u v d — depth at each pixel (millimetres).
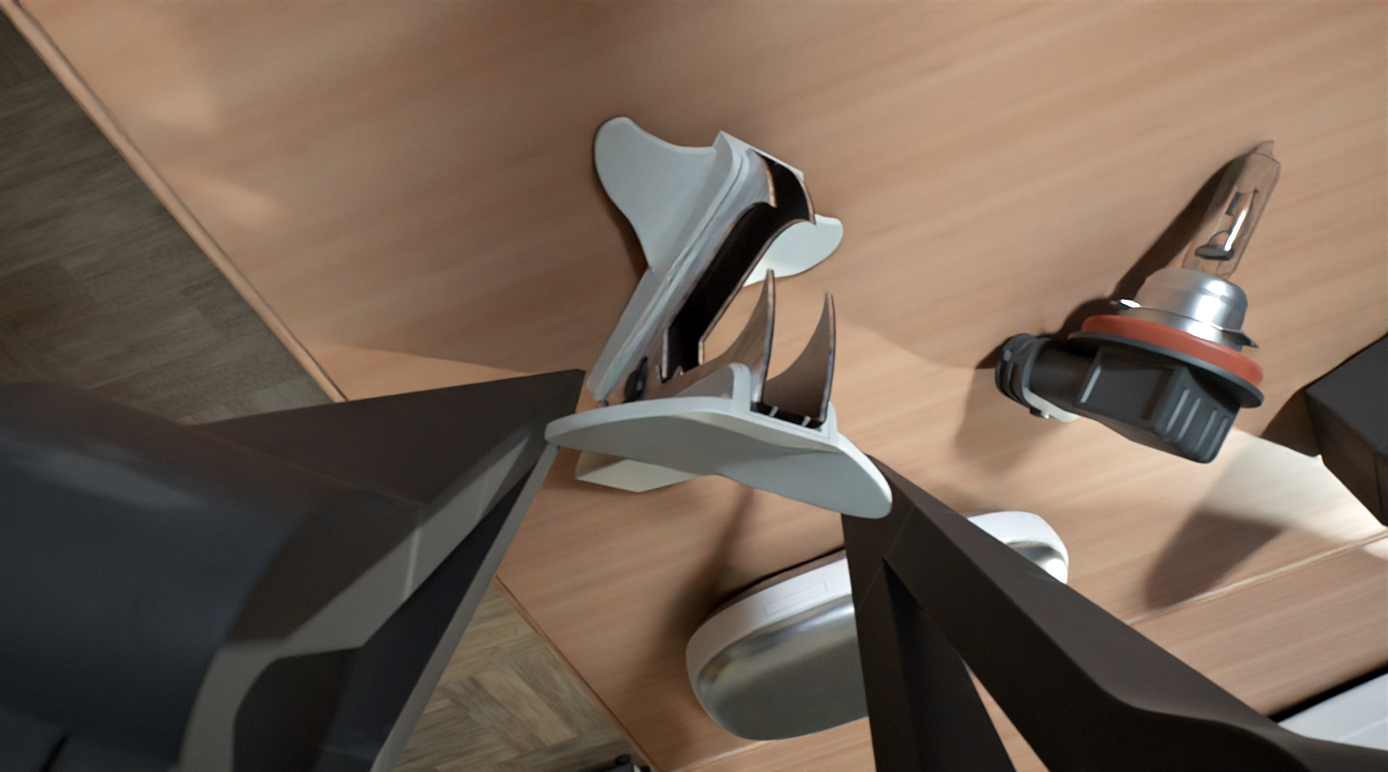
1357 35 113
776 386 87
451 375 120
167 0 79
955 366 143
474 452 62
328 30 85
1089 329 125
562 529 151
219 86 86
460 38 88
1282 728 57
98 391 953
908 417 150
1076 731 57
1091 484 181
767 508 161
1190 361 108
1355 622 290
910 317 132
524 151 98
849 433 150
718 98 99
